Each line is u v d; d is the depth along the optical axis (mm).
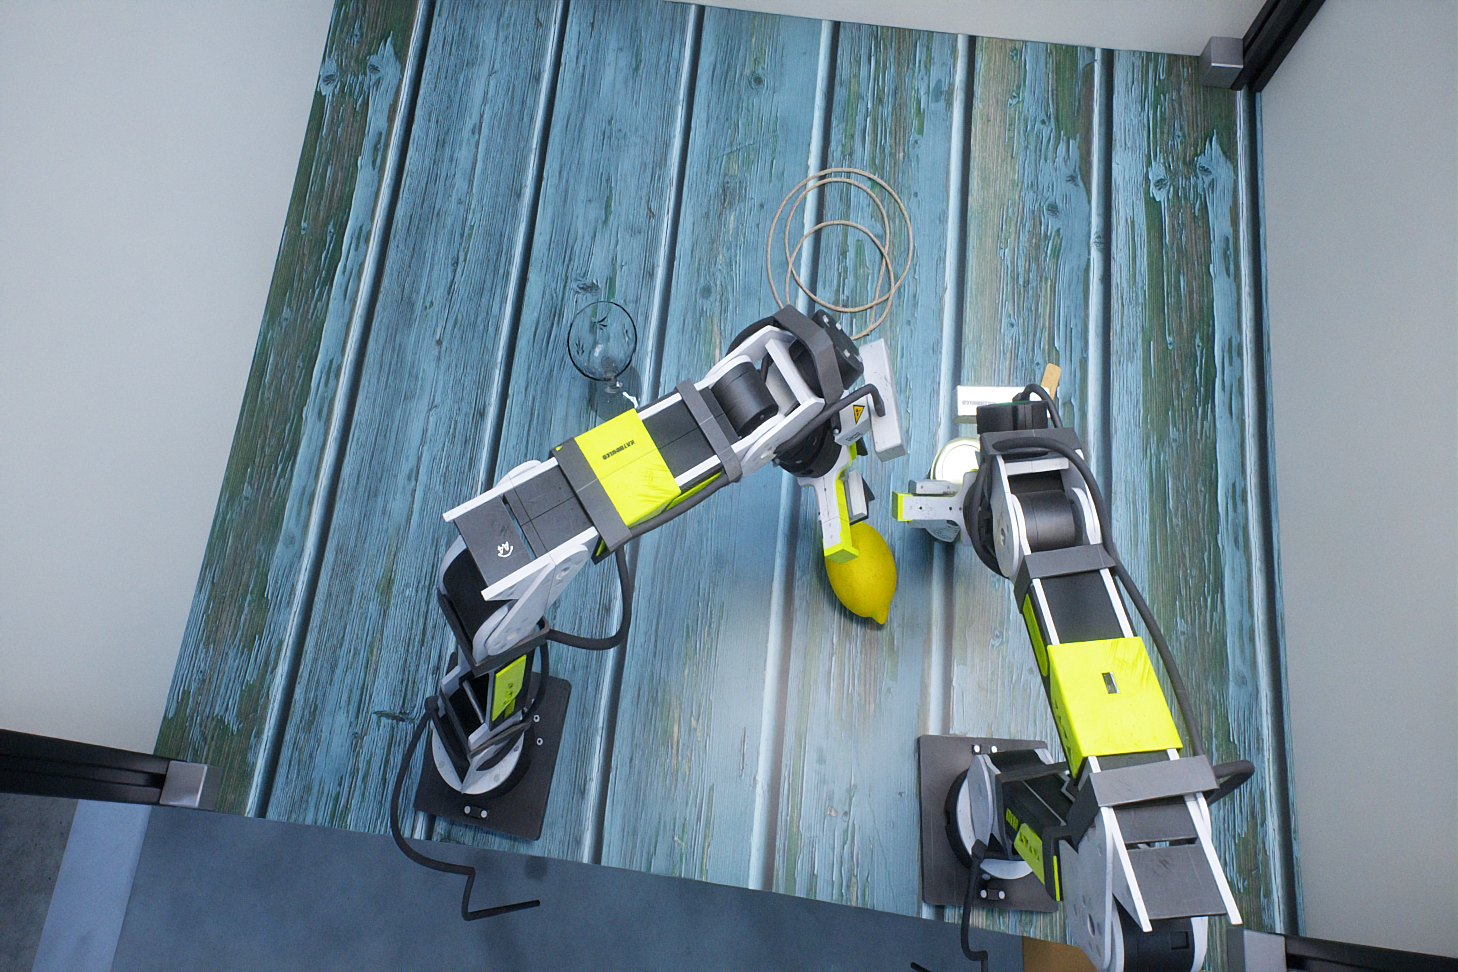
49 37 856
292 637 1114
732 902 1780
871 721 1085
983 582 1125
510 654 753
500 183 1264
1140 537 1138
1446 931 840
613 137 1281
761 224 1247
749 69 1307
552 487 707
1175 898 609
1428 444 907
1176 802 645
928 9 1288
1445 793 851
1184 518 1143
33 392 868
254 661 1107
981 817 938
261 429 1178
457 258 1236
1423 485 909
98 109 917
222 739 1086
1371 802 943
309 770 1076
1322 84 1146
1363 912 944
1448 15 945
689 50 1315
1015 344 1202
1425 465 909
